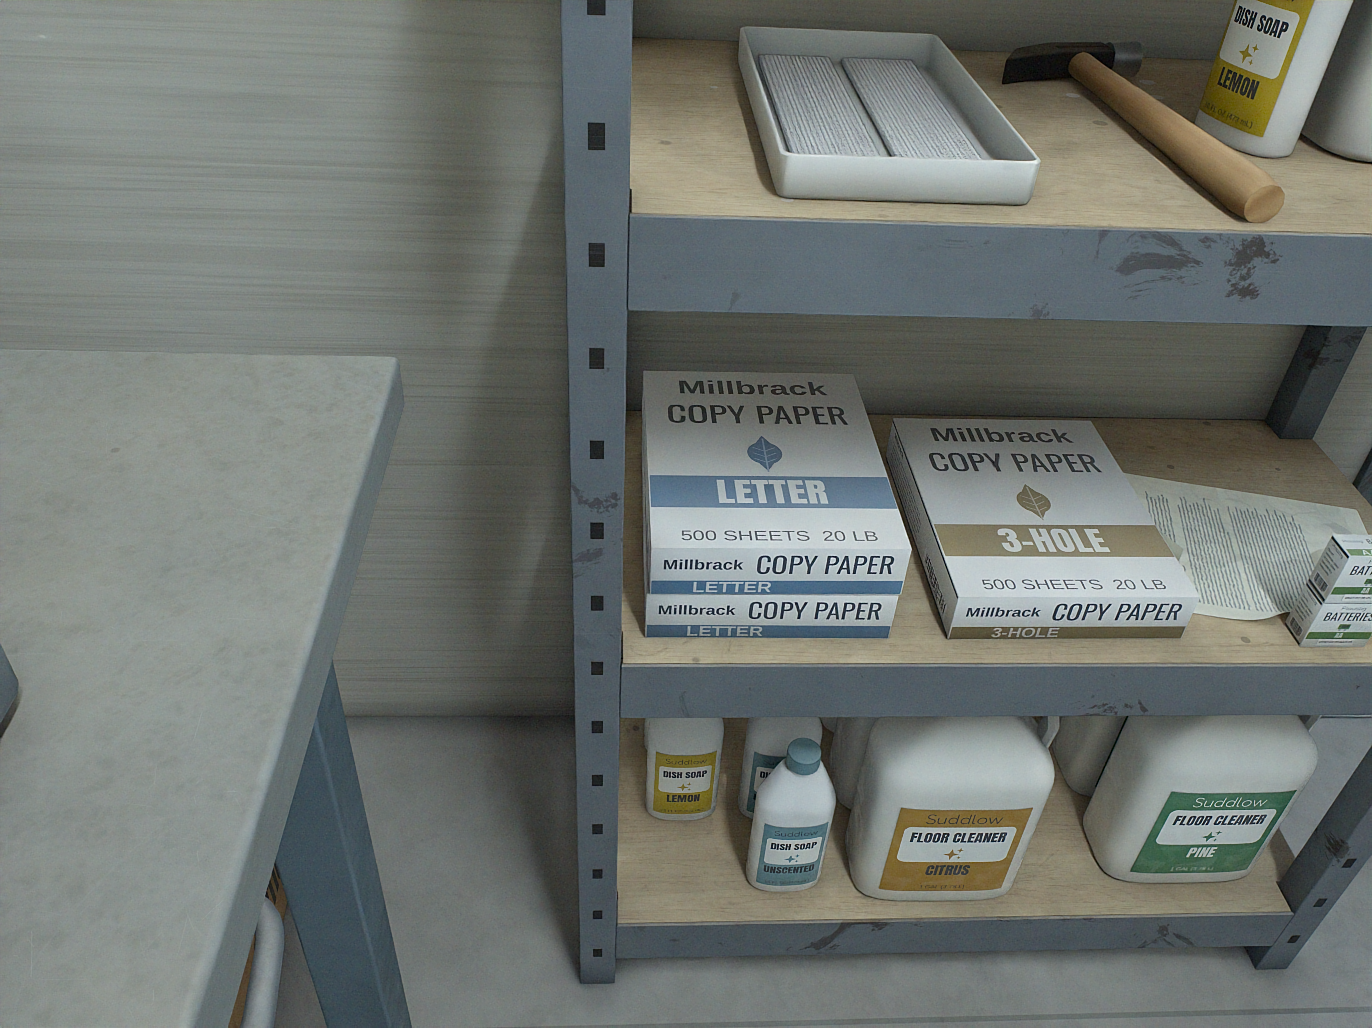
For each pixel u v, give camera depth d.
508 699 1.523
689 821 1.278
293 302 1.132
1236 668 0.960
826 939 1.205
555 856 1.369
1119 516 1.035
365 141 1.033
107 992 0.296
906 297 0.717
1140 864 1.216
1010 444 1.122
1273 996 1.271
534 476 1.286
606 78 0.621
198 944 0.308
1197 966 1.296
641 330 1.172
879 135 0.801
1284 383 1.248
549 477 1.288
